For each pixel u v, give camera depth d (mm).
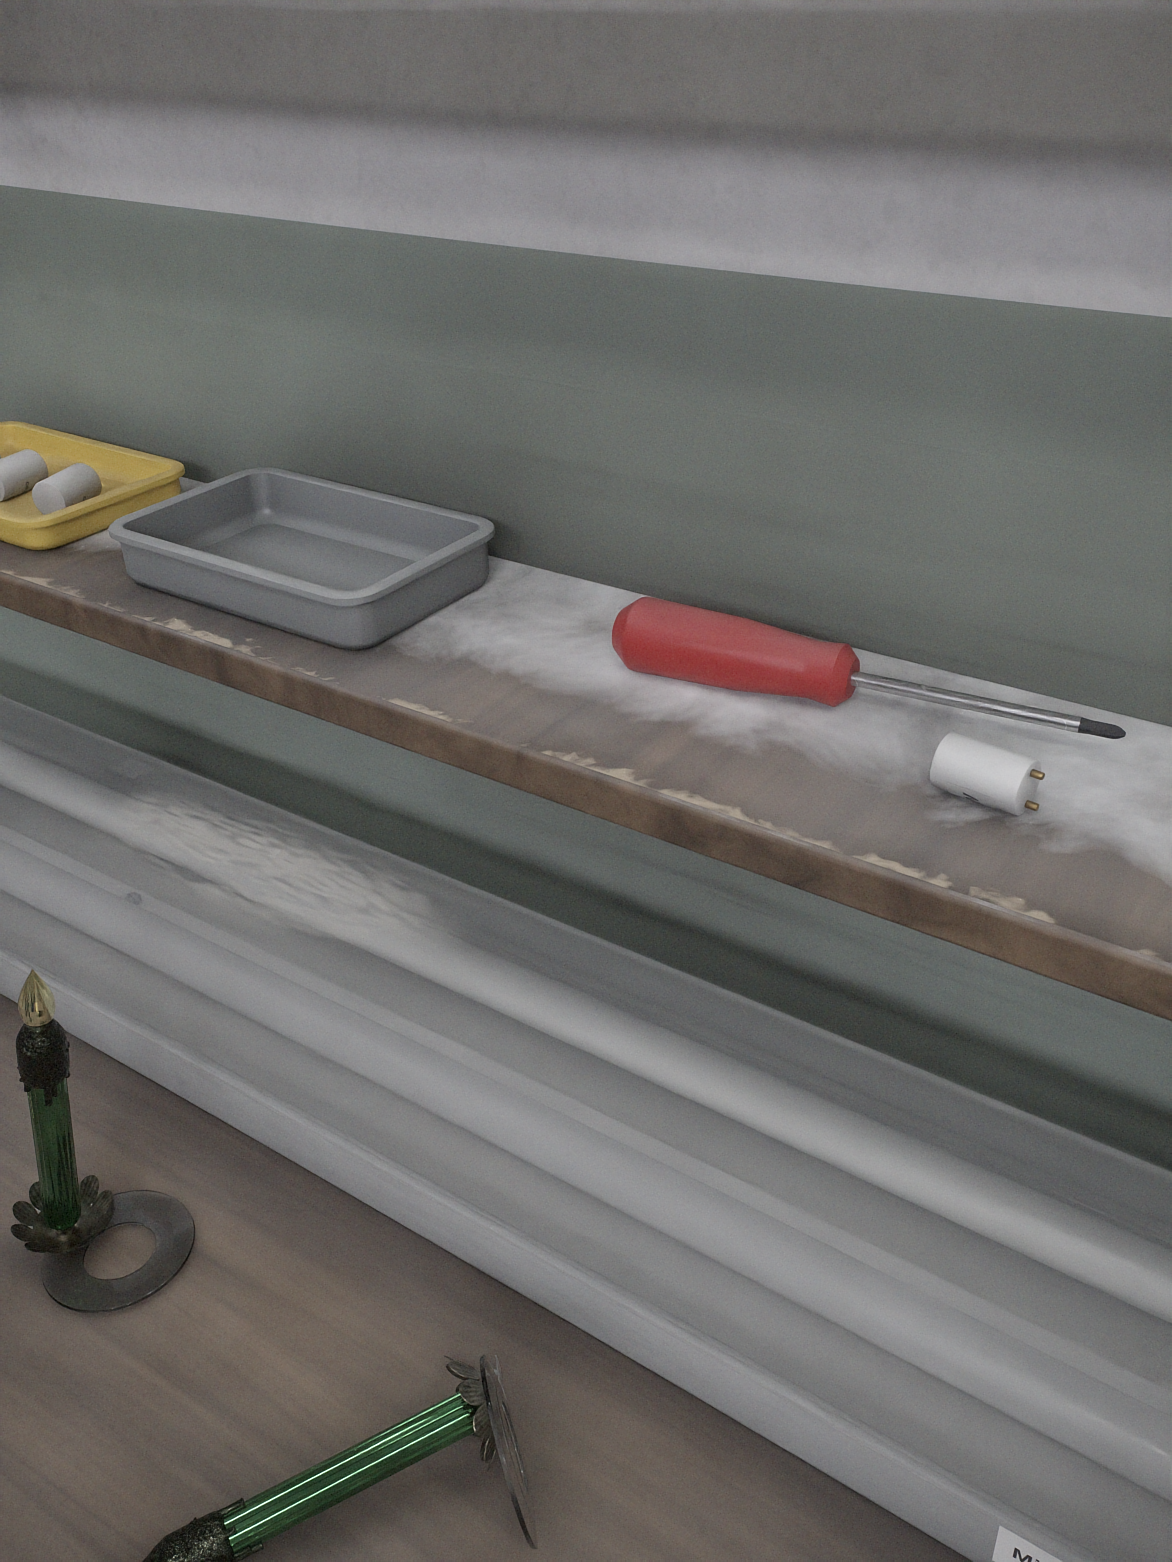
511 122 571
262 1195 659
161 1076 712
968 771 472
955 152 477
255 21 623
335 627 591
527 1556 511
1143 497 494
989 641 555
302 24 609
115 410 810
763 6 492
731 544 605
